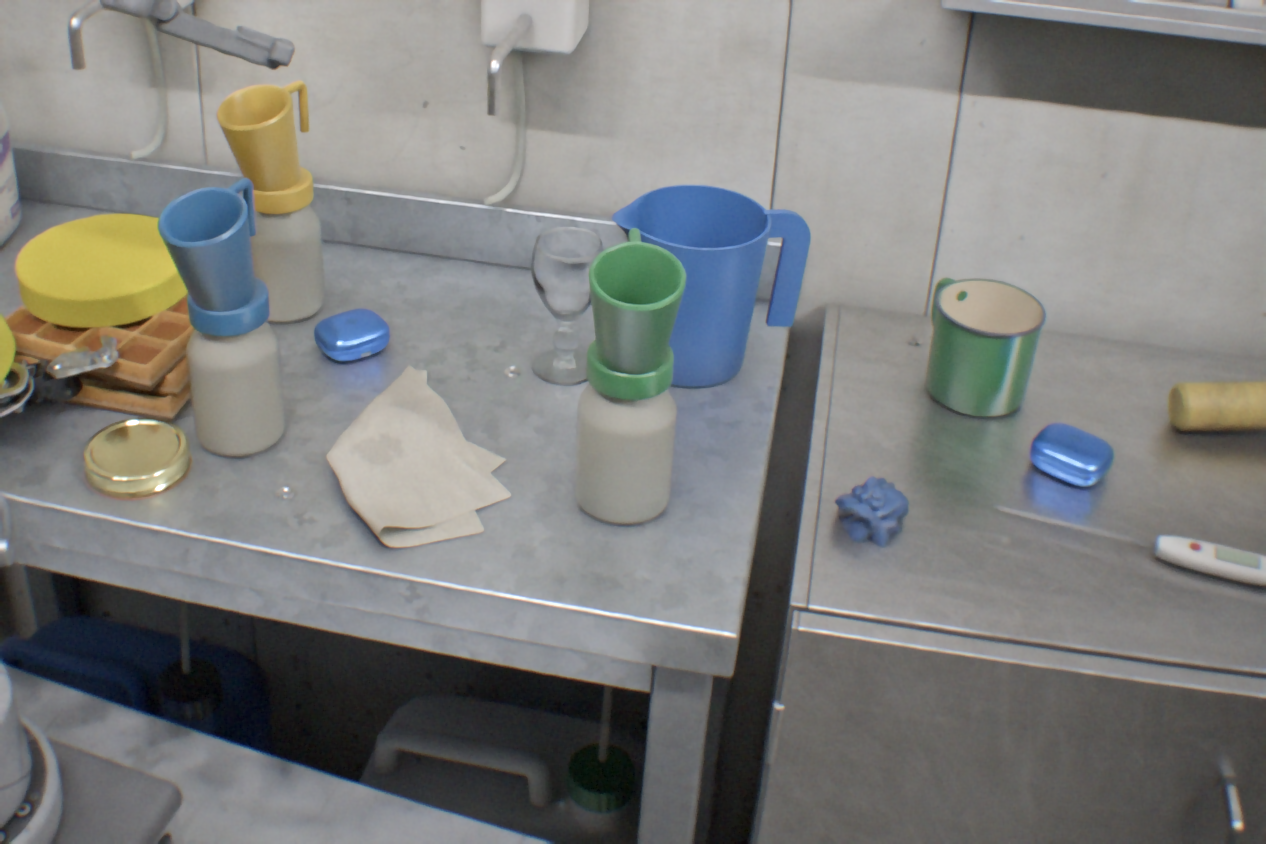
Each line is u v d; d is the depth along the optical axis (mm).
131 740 1024
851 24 1184
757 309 1284
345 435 1064
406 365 1192
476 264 1348
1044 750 922
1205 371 1199
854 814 987
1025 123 1184
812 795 988
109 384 1117
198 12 1326
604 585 955
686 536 1002
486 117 1302
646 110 1262
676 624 922
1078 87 1159
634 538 999
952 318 1114
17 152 1426
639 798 1339
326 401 1142
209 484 1042
